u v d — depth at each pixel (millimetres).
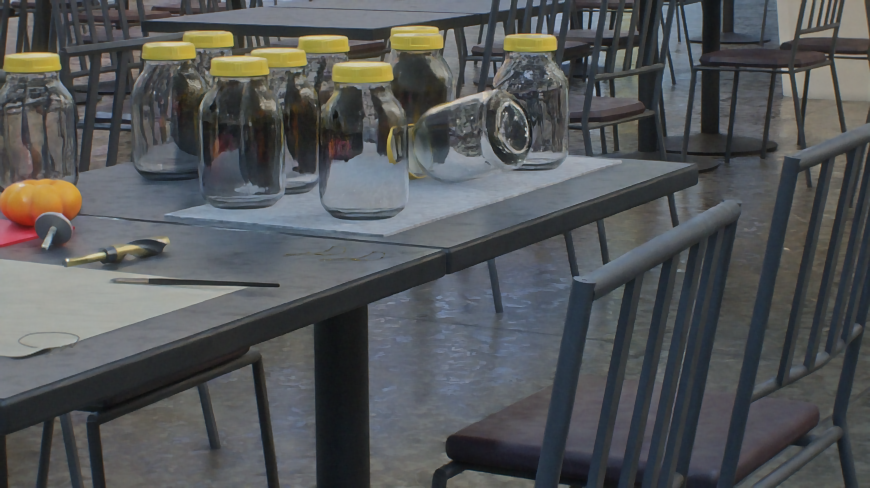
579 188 2795
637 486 2516
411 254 2332
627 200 2800
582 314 1646
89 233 2480
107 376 1827
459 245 2395
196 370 3093
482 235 2447
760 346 2377
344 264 2276
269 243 2406
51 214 2381
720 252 2033
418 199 2691
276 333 2062
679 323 1878
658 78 6335
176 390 3051
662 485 1996
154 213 2620
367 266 2264
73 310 2047
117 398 2915
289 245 2392
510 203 2676
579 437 2617
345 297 2173
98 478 2883
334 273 2227
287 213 2590
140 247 2313
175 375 3041
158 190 2805
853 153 2460
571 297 1648
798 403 2773
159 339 1922
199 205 2679
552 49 2913
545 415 2722
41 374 1793
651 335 1805
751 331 2375
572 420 2697
